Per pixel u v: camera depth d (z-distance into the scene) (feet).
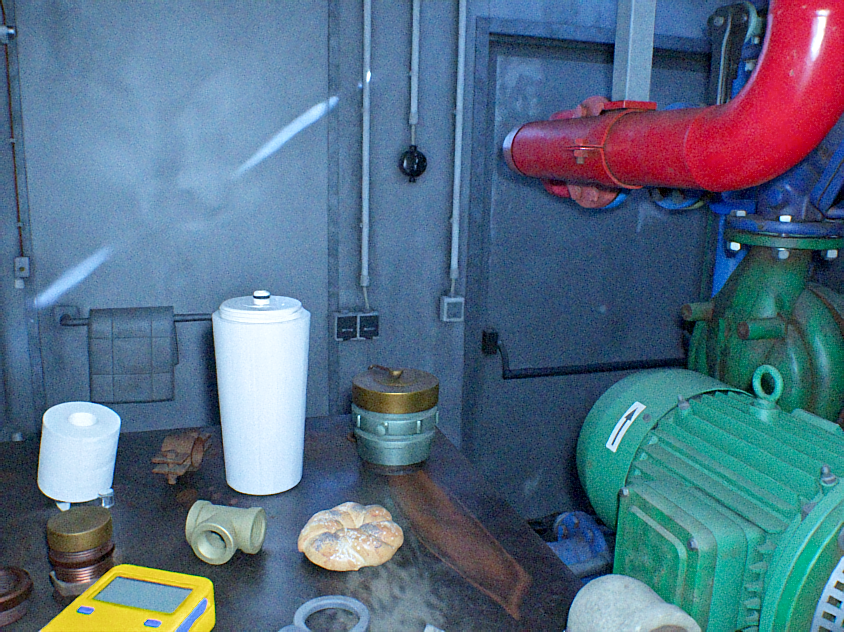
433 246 7.516
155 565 2.016
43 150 6.231
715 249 8.667
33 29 6.012
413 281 7.529
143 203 6.574
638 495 2.098
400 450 2.610
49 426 2.286
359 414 2.625
